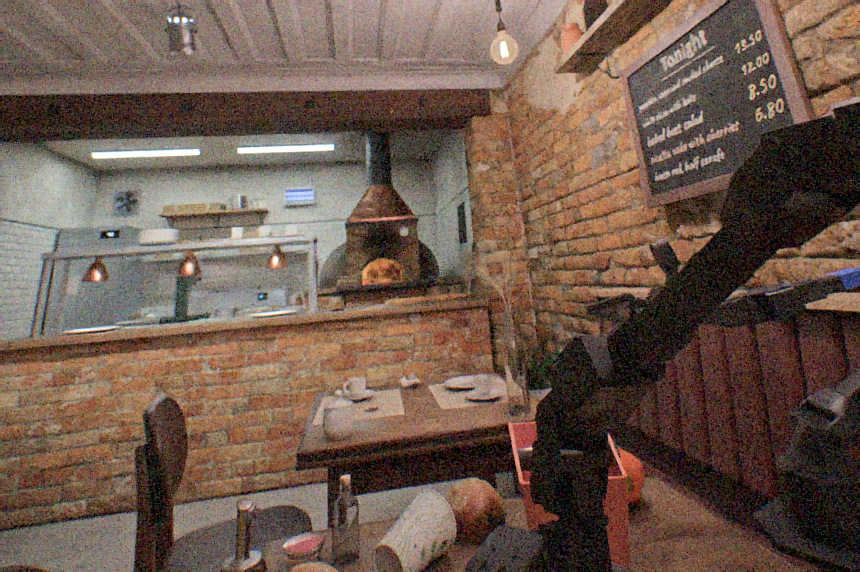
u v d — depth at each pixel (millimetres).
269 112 3735
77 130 3576
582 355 374
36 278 5638
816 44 1369
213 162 7164
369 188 5968
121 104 3584
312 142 6566
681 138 1832
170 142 6076
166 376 3100
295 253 7142
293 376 3214
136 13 2911
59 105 3507
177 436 1538
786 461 713
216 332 3228
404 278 5668
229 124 3710
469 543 746
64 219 6220
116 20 2922
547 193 3239
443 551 725
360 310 3358
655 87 1983
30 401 2951
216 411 3083
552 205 3173
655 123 1987
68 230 6051
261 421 3100
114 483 2888
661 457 1771
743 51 1535
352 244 5640
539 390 2396
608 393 367
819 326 1205
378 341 3359
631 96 2150
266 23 3136
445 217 6818
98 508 2836
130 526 2650
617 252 2393
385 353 3340
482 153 3910
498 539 359
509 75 3903
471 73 4039
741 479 1392
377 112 3871
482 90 4076
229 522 1531
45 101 3507
